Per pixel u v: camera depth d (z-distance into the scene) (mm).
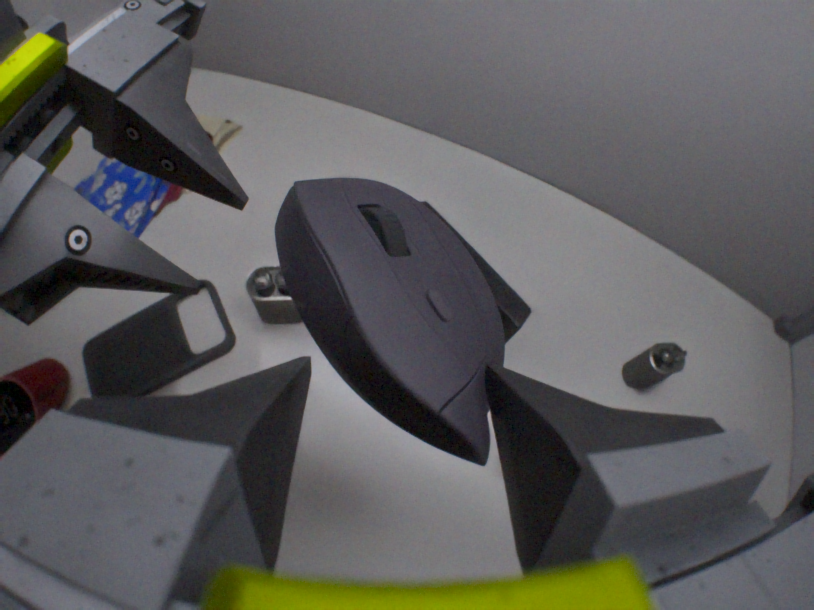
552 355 390
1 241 62
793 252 365
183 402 63
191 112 111
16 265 65
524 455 76
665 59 292
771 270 410
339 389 348
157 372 315
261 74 529
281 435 77
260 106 510
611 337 410
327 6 395
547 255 448
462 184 481
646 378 357
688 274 476
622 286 445
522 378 97
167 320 339
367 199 114
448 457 332
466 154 508
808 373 392
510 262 436
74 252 79
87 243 82
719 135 322
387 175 471
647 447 52
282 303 328
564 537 53
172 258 382
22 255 66
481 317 117
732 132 309
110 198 385
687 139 351
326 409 338
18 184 65
